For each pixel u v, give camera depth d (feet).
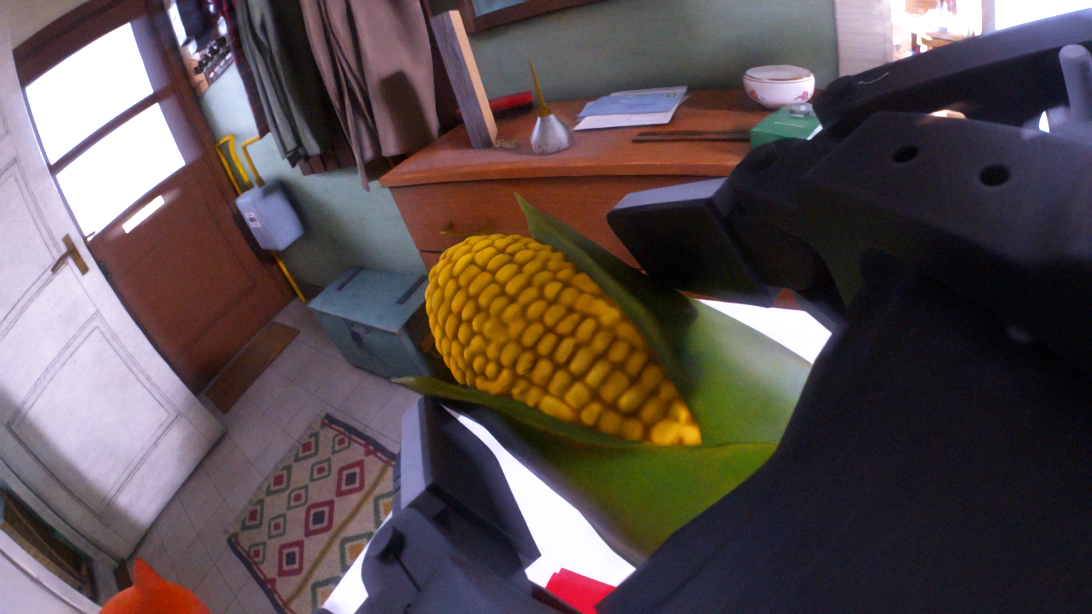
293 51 3.103
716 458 0.198
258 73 3.074
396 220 4.520
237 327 6.534
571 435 0.230
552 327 0.260
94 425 3.042
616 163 1.642
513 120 2.598
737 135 1.557
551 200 1.945
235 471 4.245
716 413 0.213
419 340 4.205
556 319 0.259
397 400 4.719
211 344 6.066
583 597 0.636
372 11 2.427
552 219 0.324
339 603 0.683
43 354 2.439
